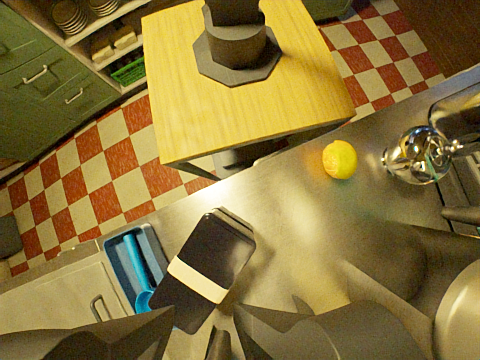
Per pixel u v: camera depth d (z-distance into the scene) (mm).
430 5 1294
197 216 319
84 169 1287
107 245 296
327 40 1294
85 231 1252
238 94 336
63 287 298
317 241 308
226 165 990
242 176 322
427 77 1240
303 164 319
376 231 304
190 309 192
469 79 318
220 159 994
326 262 304
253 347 54
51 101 866
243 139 328
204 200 321
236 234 199
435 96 319
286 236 311
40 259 1248
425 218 300
